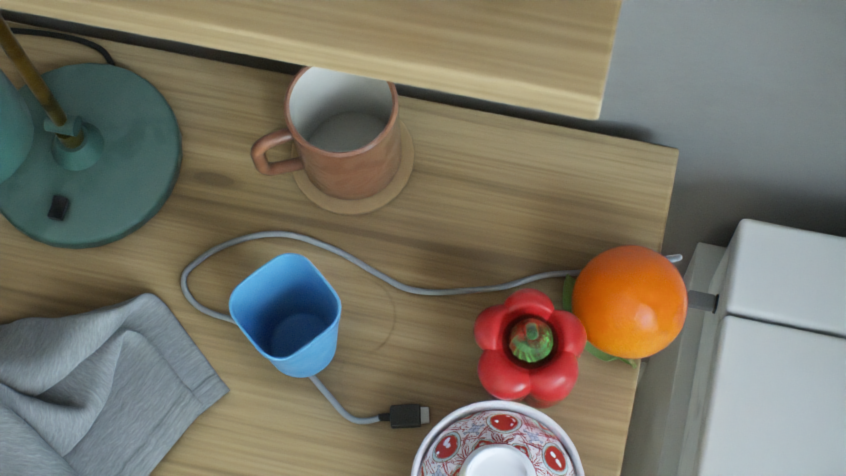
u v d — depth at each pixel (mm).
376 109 1087
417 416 1026
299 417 1037
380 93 1052
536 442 947
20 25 1152
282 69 1170
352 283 1069
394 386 1042
